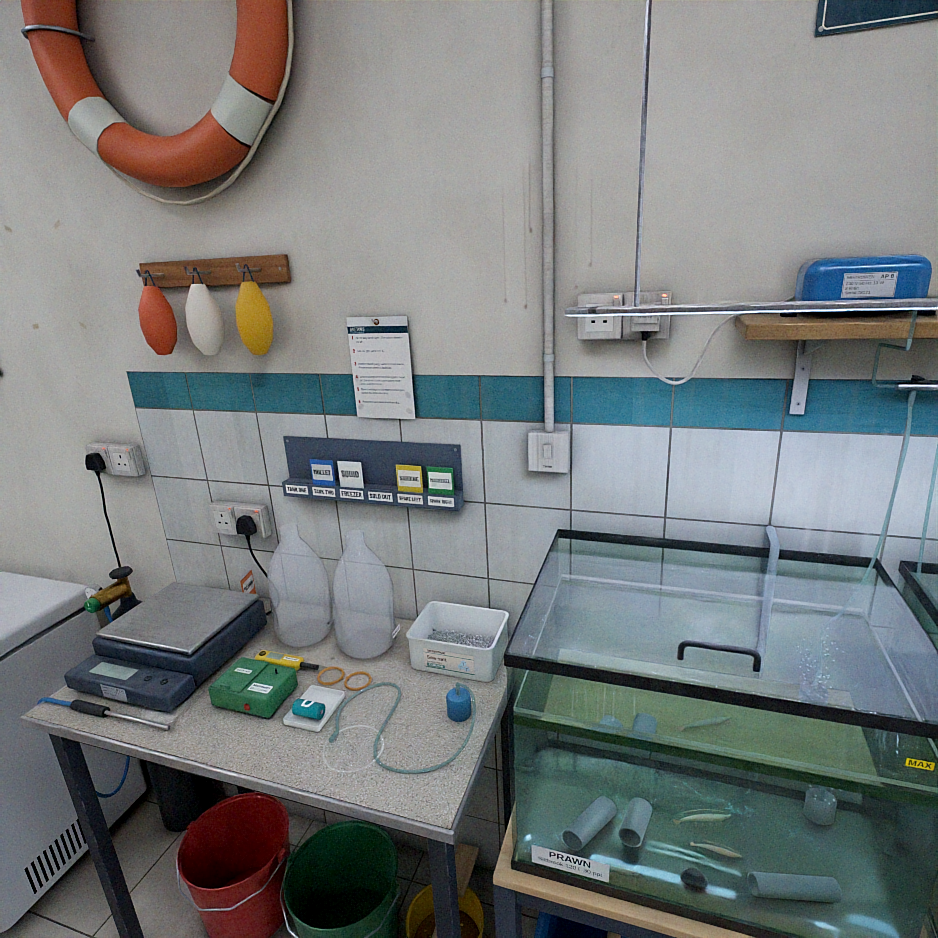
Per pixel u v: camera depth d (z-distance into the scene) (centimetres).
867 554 115.0
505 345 124.3
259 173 129.1
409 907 153.2
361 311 132.1
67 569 195.2
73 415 171.2
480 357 126.9
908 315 92.4
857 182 96.9
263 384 146.7
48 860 174.0
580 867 98.8
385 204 122.6
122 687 128.1
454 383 130.6
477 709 123.3
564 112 106.9
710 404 115.2
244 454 155.8
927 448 106.0
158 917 169.6
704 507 122.1
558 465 125.9
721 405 114.6
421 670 136.1
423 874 177.8
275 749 115.7
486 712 122.4
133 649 135.5
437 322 127.4
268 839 179.4
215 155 121.7
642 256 110.5
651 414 119.3
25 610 169.8
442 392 132.2
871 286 89.5
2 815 160.8
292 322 138.6
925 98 90.9
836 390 107.6
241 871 180.5
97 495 179.0
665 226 107.7
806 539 117.7
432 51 110.5
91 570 191.5
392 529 148.6
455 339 127.3
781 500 116.8
